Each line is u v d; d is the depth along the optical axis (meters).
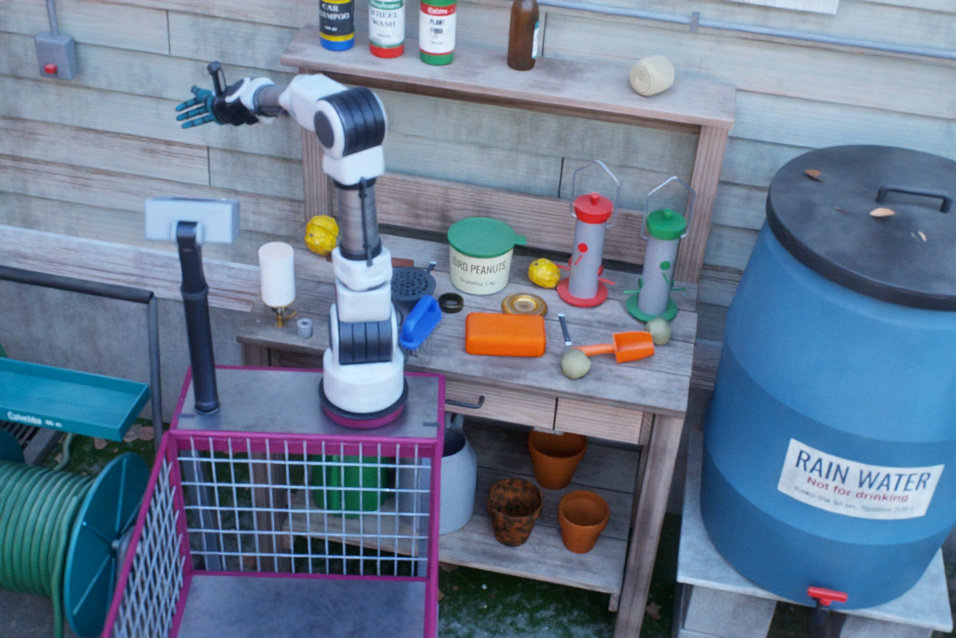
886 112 2.582
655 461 2.545
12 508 2.531
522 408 2.539
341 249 2.111
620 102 2.448
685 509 2.815
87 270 3.236
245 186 2.999
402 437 2.221
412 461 2.823
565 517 2.906
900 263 2.127
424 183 2.816
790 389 2.288
